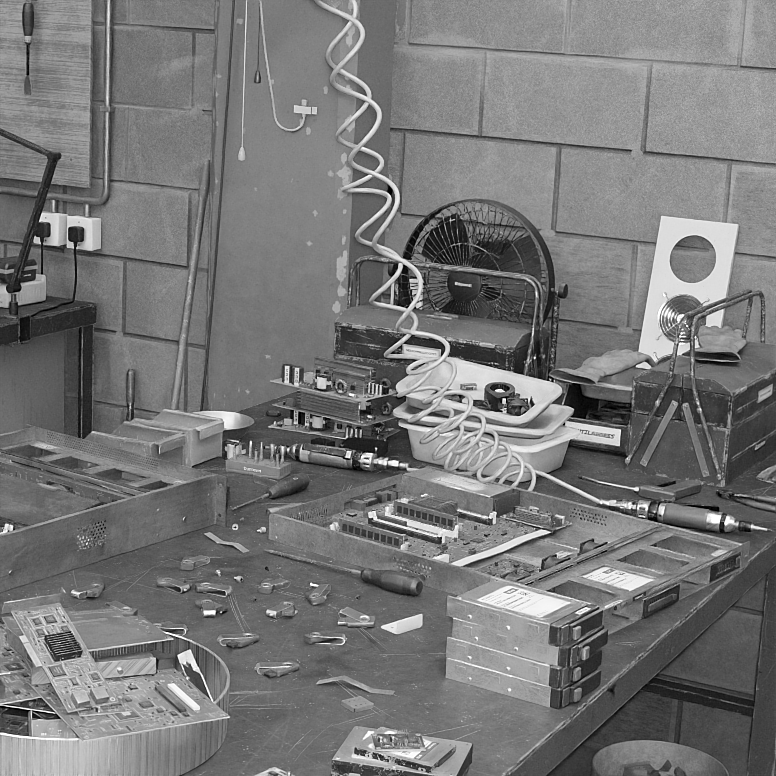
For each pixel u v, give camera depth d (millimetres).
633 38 3924
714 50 3845
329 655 2460
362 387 3611
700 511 3108
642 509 3146
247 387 4312
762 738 3364
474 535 2997
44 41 4635
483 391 3560
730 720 4104
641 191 3977
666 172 3942
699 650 4107
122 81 4583
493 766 2137
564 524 3083
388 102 4207
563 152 4047
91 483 2985
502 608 2350
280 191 4171
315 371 3758
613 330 4068
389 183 3023
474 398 3530
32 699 2103
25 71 4681
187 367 4652
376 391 3621
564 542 3009
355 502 3103
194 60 4475
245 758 2125
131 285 4684
